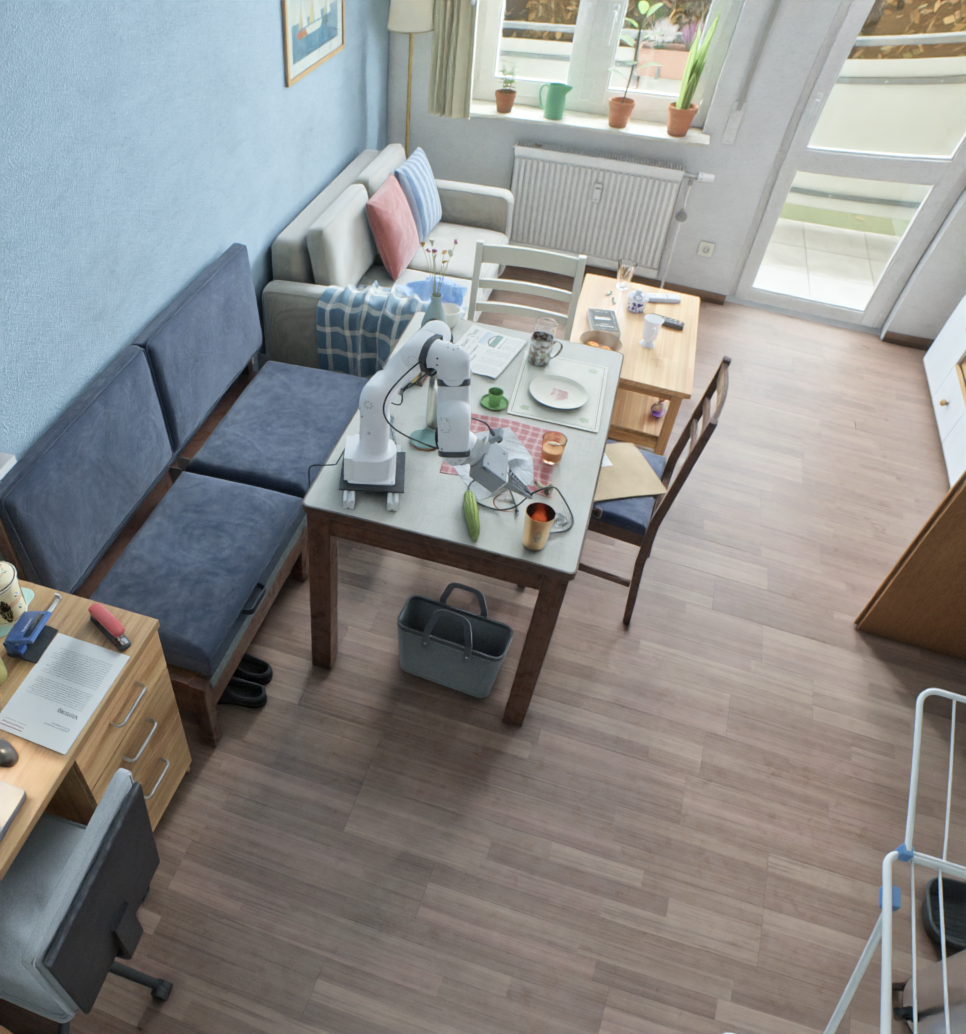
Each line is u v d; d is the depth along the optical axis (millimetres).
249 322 3045
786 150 3552
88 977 1632
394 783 2551
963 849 2240
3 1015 2194
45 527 2258
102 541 2545
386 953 2237
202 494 2751
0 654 1996
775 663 2712
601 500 2575
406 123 3967
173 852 2464
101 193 2171
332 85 3357
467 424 1897
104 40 1942
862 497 3195
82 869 1493
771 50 3231
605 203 3942
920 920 2127
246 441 2910
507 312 3003
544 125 3859
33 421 2254
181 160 2481
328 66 3254
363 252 3480
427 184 3678
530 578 2127
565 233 4158
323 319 3261
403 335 2732
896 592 2575
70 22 1809
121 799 1585
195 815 2533
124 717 2026
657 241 3978
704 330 4021
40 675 1946
